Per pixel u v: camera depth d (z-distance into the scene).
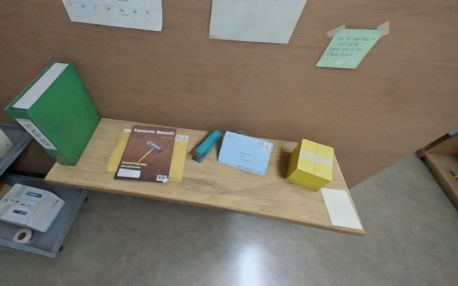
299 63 0.598
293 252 1.406
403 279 1.336
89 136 0.854
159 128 0.890
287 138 0.858
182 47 0.612
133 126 0.897
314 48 0.561
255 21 0.526
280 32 0.537
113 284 1.289
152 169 0.761
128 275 1.316
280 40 0.552
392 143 0.792
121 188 0.726
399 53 0.545
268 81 0.657
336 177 0.762
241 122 0.824
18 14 0.625
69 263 1.358
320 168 0.676
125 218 1.528
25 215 1.178
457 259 1.411
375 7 0.478
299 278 1.320
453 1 0.454
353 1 0.474
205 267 1.343
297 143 0.858
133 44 0.631
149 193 0.714
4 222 1.347
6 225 1.336
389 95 0.640
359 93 0.647
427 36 0.509
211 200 0.700
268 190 0.726
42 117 0.602
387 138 0.776
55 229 1.317
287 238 1.458
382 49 0.542
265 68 0.624
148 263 1.354
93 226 1.495
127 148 0.821
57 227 1.324
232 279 1.307
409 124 0.713
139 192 0.718
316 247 1.429
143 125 0.917
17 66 0.788
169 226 1.493
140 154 0.803
